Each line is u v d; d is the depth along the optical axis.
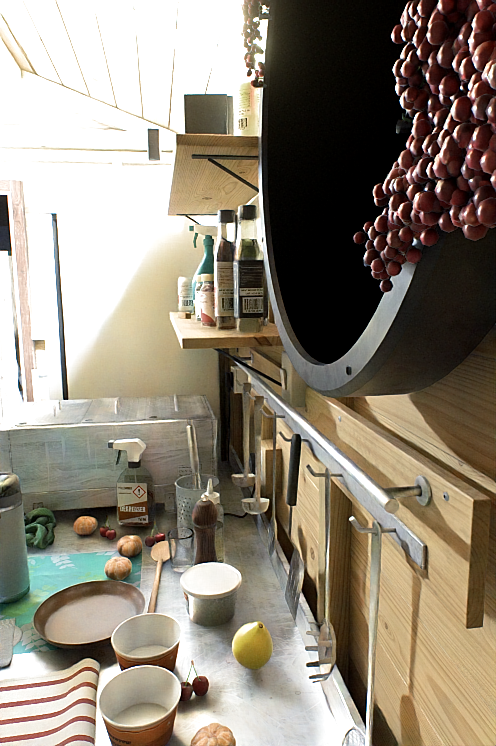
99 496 1.522
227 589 1.015
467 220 0.230
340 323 0.538
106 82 2.065
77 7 1.529
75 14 1.578
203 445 1.546
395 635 0.735
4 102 2.358
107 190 1.813
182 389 1.957
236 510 1.549
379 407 0.761
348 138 0.498
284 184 0.748
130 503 1.428
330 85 0.542
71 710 0.804
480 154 0.215
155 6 1.372
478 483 0.528
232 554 1.297
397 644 0.730
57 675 0.890
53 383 1.883
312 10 0.592
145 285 1.880
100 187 1.809
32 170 2.399
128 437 1.509
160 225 1.857
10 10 1.712
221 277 1.006
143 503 1.424
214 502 1.220
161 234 1.863
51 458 1.484
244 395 1.397
